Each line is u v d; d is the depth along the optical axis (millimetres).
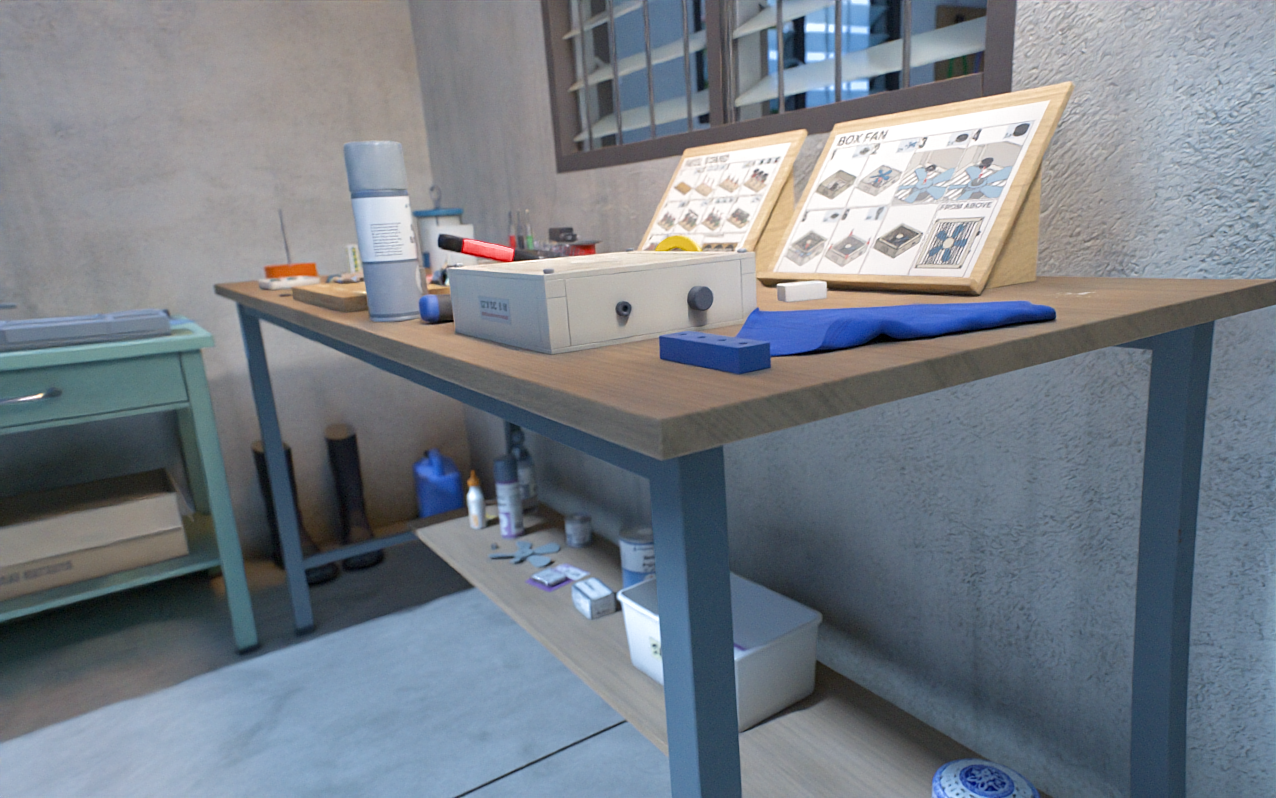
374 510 2767
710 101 1527
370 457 2732
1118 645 1050
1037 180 935
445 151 2570
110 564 2016
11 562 1907
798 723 1268
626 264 753
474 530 2131
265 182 2449
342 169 2553
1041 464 1086
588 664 1467
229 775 1586
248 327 1919
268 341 2516
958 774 1052
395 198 975
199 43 2321
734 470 1635
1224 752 979
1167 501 869
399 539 2193
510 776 1513
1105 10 934
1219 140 868
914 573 1298
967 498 1190
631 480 1987
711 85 1517
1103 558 1043
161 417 2401
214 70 2346
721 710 562
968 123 971
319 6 2459
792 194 1254
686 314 762
